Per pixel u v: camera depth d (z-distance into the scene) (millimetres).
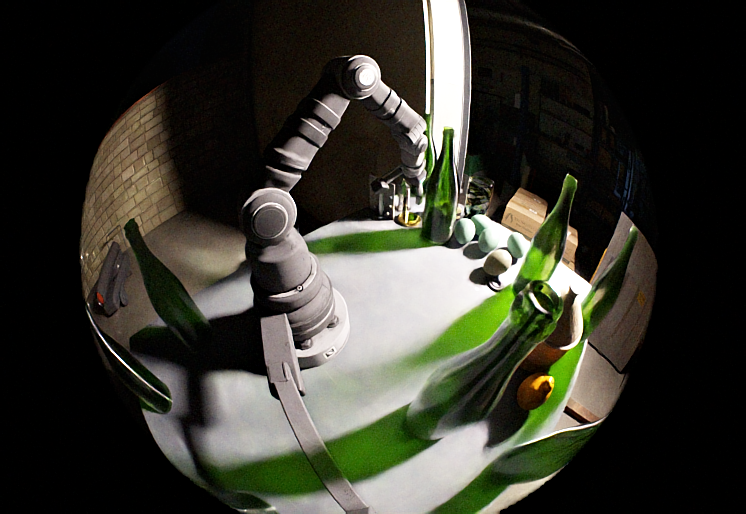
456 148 1063
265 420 270
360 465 222
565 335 247
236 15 1707
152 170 1893
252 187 233
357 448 247
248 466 187
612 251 740
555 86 1857
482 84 3133
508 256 482
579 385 718
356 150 1286
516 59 2218
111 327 878
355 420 287
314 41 1027
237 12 1625
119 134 983
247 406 284
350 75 196
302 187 2108
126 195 1629
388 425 279
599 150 1714
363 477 204
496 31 2036
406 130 314
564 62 1310
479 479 168
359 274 534
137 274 1530
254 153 2760
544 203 1610
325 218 1994
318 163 1687
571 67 1274
